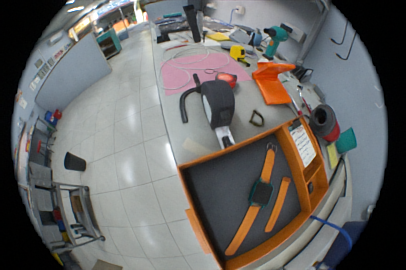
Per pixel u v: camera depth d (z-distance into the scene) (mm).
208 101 157
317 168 134
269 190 141
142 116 1117
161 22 618
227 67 272
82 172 829
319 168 142
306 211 111
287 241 114
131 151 966
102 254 400
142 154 959
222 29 471
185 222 741
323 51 146
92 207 682
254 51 341
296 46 274
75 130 1060
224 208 143
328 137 145
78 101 1333
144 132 1044
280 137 176
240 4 356
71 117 1176
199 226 108
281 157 172
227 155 175
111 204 743
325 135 139
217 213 141
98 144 983
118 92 1294
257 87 244
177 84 240
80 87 1320
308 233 97
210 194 152
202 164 170
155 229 697
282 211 133
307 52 227
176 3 857
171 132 194
